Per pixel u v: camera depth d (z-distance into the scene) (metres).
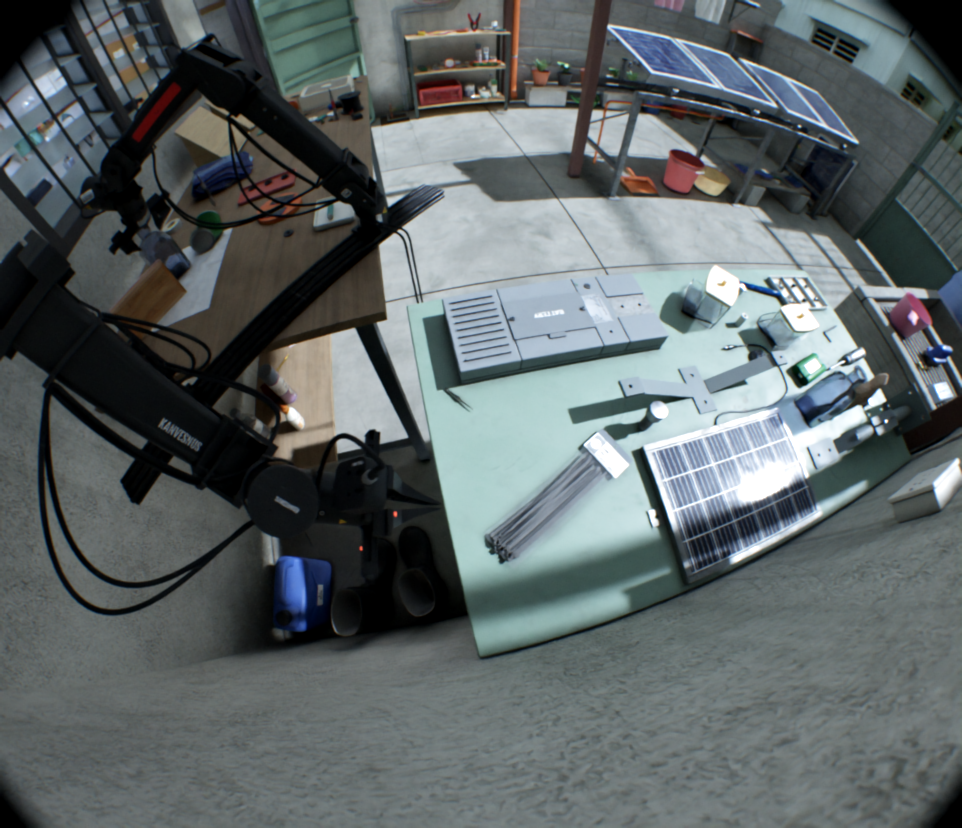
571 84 2.599
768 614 0.253
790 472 0.533
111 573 0.493
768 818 0.059
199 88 0.263
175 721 0.244
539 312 0.618
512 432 0.585
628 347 0.618
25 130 0.226
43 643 0.281
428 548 1.202
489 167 2.166
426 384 0.620
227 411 1.117
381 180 1.770
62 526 0.142
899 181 1.421
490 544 0.519
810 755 0.076
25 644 0.246
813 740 0.083
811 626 0.185
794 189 1.982
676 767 0.114
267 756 0.191
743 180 1.917
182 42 0.620
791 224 2.102
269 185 0.758
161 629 0.581
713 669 0.203
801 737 0.089
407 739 0.224
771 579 0.353
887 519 0.300
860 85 1.243
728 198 2.154
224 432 0.280
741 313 0.694
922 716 0.051
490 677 0.365
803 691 0.120
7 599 0.242
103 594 0.455
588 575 0.499
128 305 0.501
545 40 2.201
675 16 1.848
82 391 0.162
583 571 0.502
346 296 0.575
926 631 0.090
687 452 0.552
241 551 1.021
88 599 0.414
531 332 0.601
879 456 0.555
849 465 0.550
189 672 0.526
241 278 0.612
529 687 0.301
